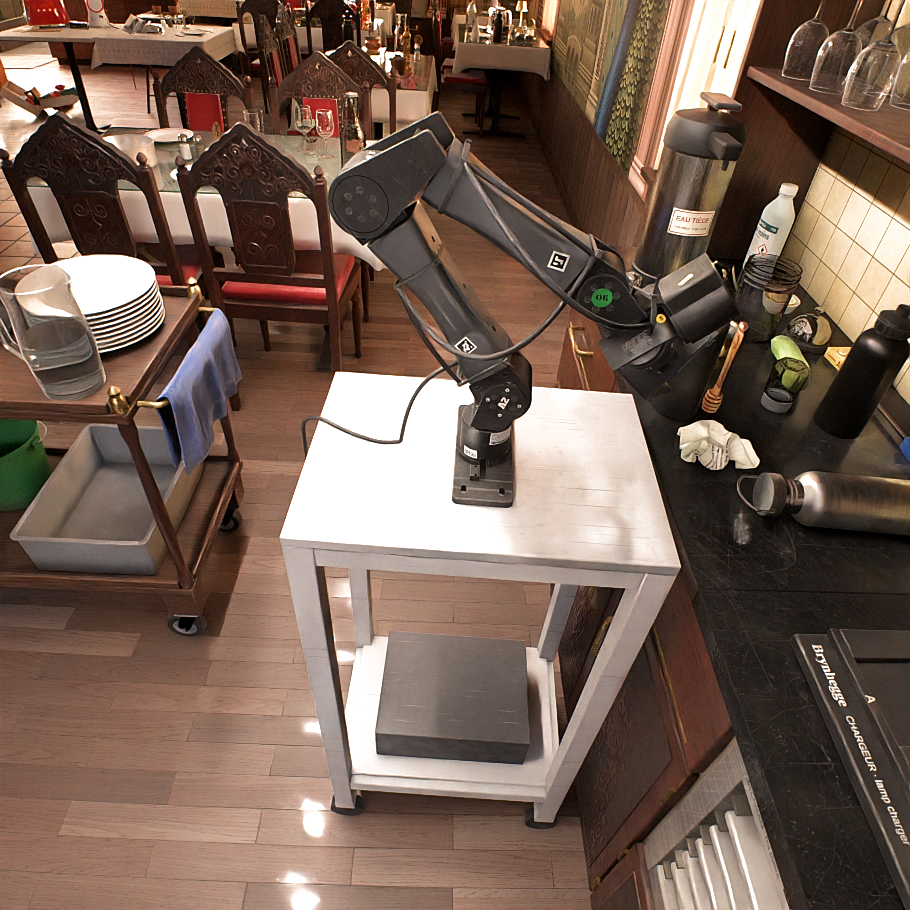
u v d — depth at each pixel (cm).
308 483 75.2
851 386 90.1
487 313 68.5
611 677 85.9
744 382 105.6
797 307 128.8
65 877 119.6
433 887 123.1
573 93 411.6
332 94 262.9
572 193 402.4
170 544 131.9
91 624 162.6
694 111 113.4
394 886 122.8
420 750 118.7
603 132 329.2
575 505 75.1
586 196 362.7
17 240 337.0
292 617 168.4
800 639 64.9
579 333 144.6
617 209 297.2
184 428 118.8
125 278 126.8
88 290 122.4
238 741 142.5
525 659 127.7
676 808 82.5
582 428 86.6
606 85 326.2
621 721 100.5
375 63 287.2
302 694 152.1
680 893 80.0
